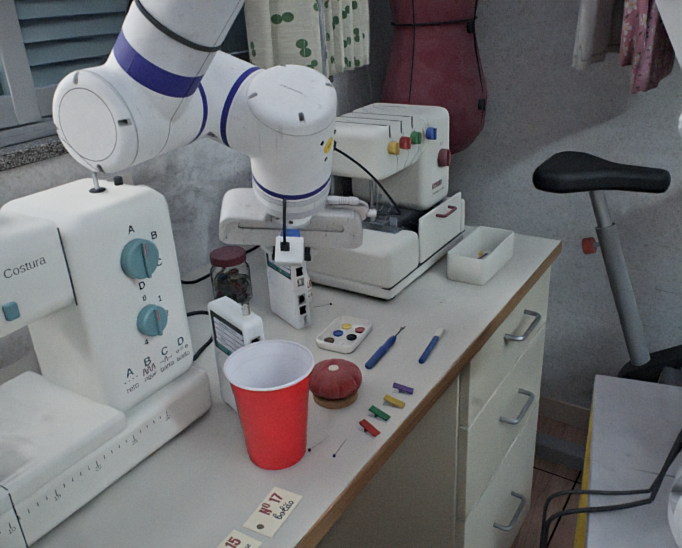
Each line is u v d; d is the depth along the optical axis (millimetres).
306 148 716
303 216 818
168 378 751
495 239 1217
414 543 1206
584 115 1591
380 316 1024
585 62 1145
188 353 771
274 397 659
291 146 709
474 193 1832
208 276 1193
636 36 1050
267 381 748
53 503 631
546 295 1302
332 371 810
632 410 672
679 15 534
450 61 1419
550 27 1559
